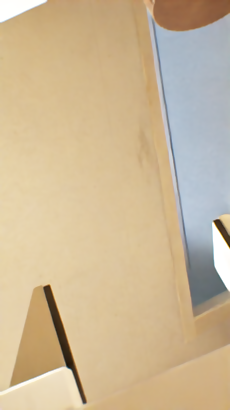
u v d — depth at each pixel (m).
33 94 2.871
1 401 0.136
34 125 2.870
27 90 2.849
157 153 3.393
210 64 4.730
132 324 3.248
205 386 0.119
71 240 2.995
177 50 4.935
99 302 3.102
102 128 3.148
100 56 3.153
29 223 2.836
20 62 2.828
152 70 3.386
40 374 0.144
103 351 3.110
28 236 2.830
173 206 3.467
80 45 3.067
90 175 3.086
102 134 3.147
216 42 4.653
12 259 2.770
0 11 0.563
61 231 2.956
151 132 3.384
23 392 0.137
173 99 5.060
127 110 3.268
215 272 5.084
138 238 3.295
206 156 4.925
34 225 2.854
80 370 3.009
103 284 3.122
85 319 3.039
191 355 3.550
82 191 3.049
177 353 3.472
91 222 3.082
